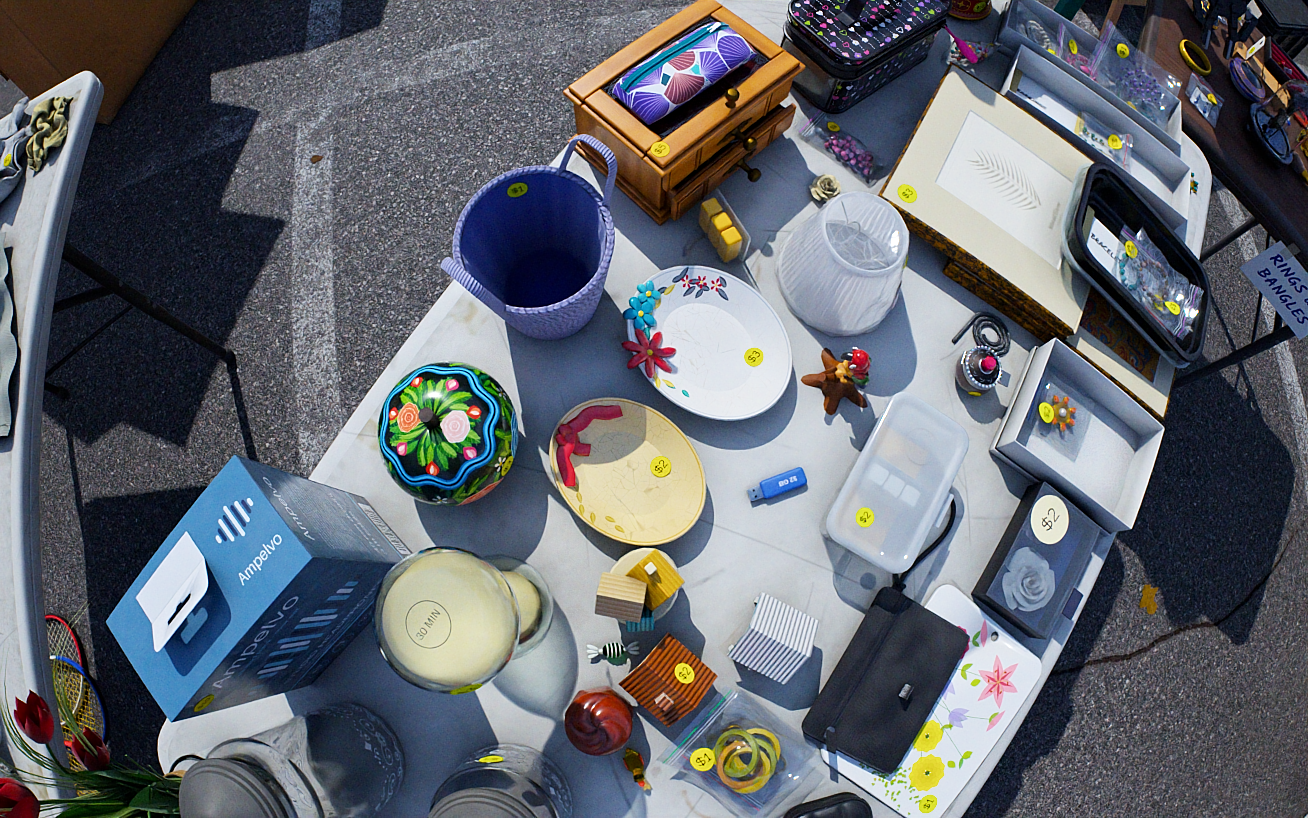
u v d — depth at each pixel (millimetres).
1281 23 1341
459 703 618
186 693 379
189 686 381
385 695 617
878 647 613
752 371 685
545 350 696
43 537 1349
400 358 693
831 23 676
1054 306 661
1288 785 1184
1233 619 1324
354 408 1438
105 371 1453
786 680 585
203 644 388
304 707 611
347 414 1435
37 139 749
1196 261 652
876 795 592
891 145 756
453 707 617
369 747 537
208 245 1529
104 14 1381
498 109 1608
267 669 475
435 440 569
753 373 683
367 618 614
